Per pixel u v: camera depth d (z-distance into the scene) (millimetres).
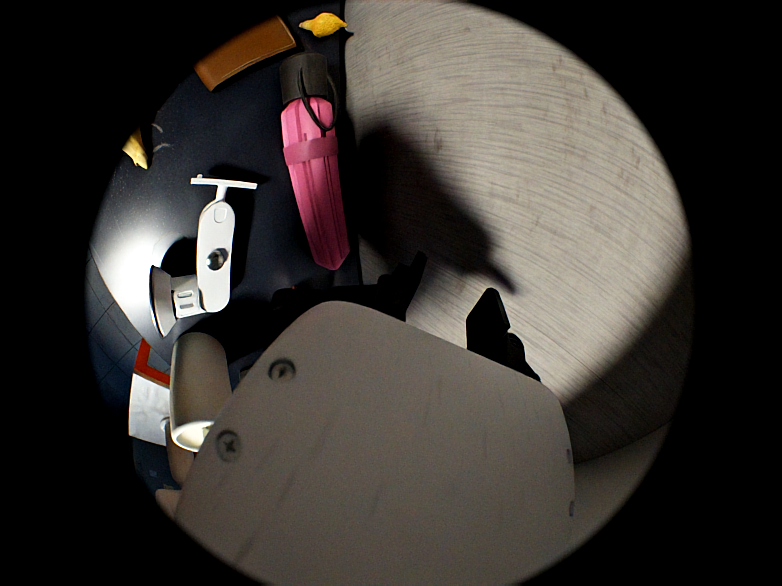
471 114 82
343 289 74
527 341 137
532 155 72
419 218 175
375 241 253
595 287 75
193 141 65
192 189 92
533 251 105
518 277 124
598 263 69
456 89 75
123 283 59
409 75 85
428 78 79
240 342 209
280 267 207
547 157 66
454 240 156
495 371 50
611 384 73
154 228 76
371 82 111
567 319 100
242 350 216
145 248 74
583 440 99
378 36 61
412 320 272
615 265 59
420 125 115
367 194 216
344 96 144
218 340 183
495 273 139
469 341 110
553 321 111
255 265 183
